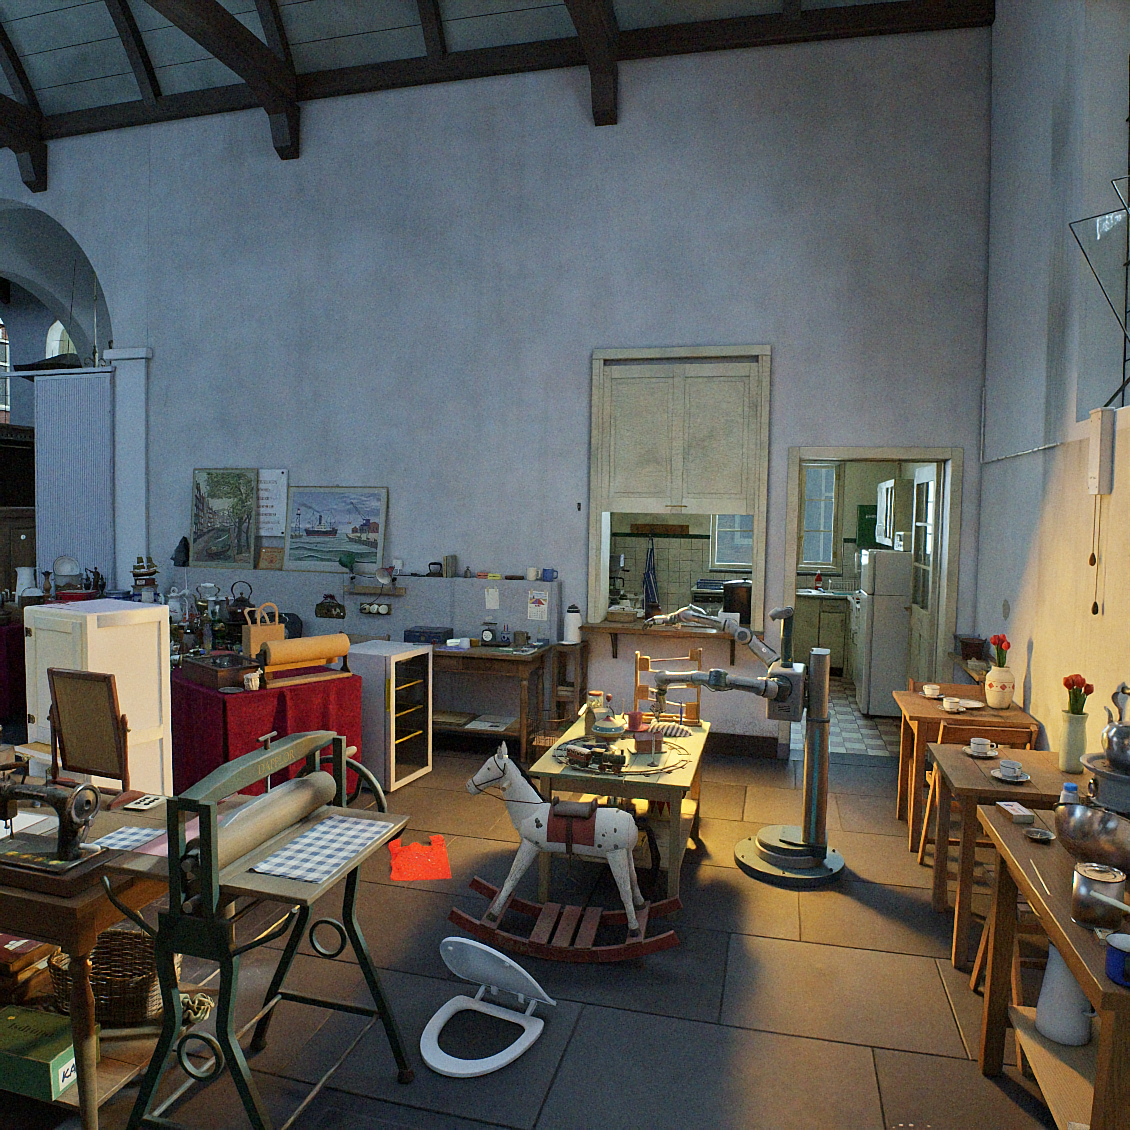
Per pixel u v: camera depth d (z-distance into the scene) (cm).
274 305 680.3
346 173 658.1
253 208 680.8
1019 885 233.7
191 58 670.4
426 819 469.4
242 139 680.3
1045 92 423.6
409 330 651.5
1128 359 364.7
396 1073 253.5
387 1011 249.6
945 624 563.5
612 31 563.4
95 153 718.3
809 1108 240.2
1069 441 384.3
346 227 660.5
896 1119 235.0
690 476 599.4
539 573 626.8
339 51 643.9
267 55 614.6
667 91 591.9
